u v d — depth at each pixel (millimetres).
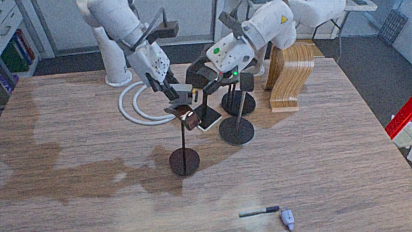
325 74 1330
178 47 2737
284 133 1052
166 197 845
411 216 840
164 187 868
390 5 3167
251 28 639
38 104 1074
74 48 2547
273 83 1167
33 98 1096
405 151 2009
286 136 1043
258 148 997
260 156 973
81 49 2573
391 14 3007
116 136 992
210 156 961
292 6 763
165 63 661
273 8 630
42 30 2290
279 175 924
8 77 1650
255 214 825
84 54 2585
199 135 1020
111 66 1096
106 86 1170
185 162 919
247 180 905
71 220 769
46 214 774
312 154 992
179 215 809
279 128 1068
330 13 768
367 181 924
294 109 1139
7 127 983
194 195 857
